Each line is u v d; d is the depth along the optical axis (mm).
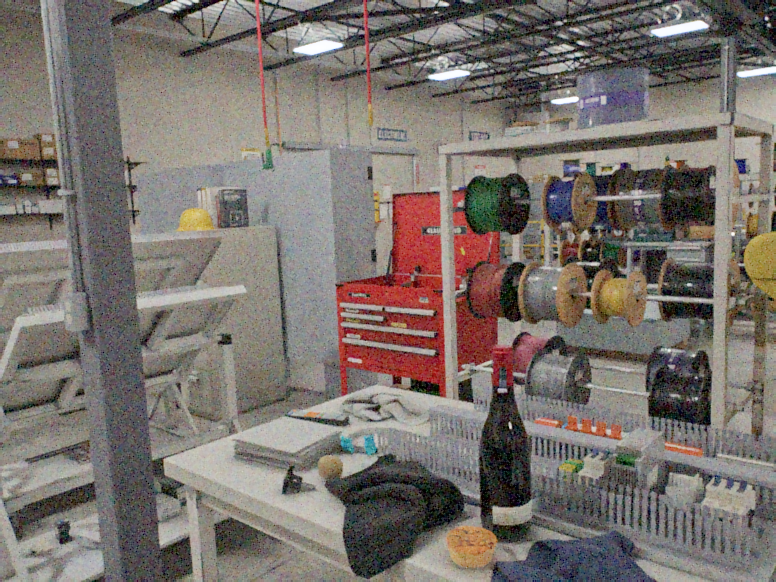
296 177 4675
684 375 2398
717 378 2185
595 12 9519
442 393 3552
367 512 1092
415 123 13210
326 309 4645
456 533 977
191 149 9385
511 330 7237
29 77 7708
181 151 9266
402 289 3648
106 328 1976
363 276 4749
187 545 2834
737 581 870
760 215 2579
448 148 2773
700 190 2224
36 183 7543
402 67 12813
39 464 3422
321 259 4613
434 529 1062
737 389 4726
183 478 1374
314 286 4697
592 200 2557
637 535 979
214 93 9625
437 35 10737
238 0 8620
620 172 2781
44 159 7588
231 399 3009
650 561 942
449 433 1415
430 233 4184
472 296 2851
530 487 1017
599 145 2965
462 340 3618
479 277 2843
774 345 6012
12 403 2543
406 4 9103
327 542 1090
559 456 1248
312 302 4732
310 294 4736
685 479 1014
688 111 13736
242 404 4657
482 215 2774
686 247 6993
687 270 2595
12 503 2322
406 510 1067
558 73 11618
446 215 2823
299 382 5437
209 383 4449
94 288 1943
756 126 2321
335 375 4688
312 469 1328
